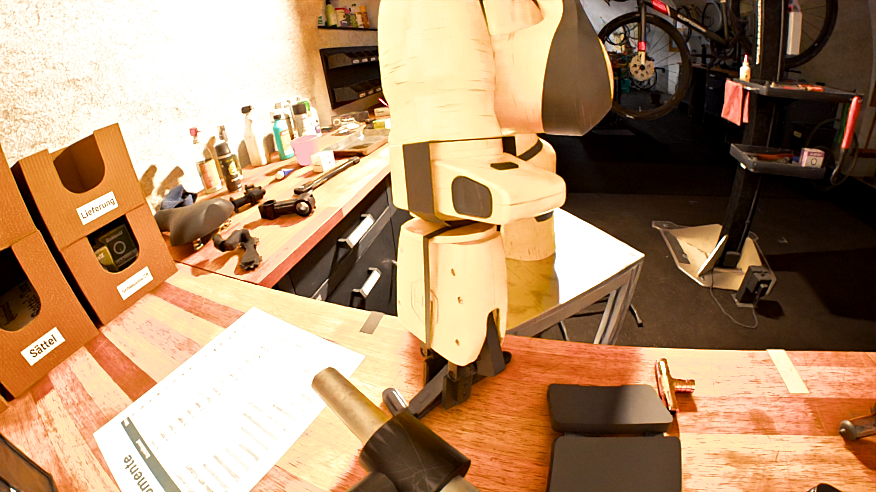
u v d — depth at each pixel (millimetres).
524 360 295
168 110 1104
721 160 1975
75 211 457
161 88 1035
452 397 256
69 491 210
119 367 395
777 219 1080
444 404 255
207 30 1115
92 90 818
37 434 274
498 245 214
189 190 1274
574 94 196
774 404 118
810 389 103
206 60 1178
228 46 1248
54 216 424
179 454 264
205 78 1206
